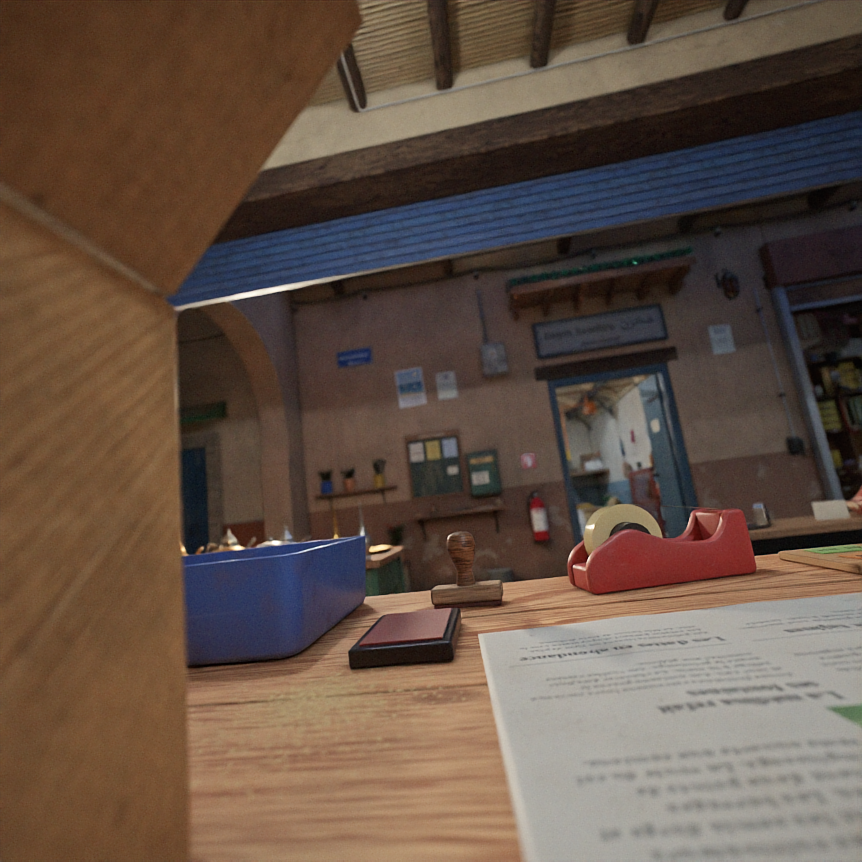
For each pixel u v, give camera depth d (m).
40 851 0.085
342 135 2.350
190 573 0.330
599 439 9.578
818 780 0.132
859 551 0.408
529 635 0.306
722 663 0.221
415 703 0.221
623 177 2.427
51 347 0.102
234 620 0.323
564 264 5.266
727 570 0.406
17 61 0.087
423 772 0.162
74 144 0.101
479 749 0.172
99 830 0.097
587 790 0.140
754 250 4.990
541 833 0.124
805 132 2.320
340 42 0.148
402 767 0.166
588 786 0.141
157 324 0.139
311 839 0.134
